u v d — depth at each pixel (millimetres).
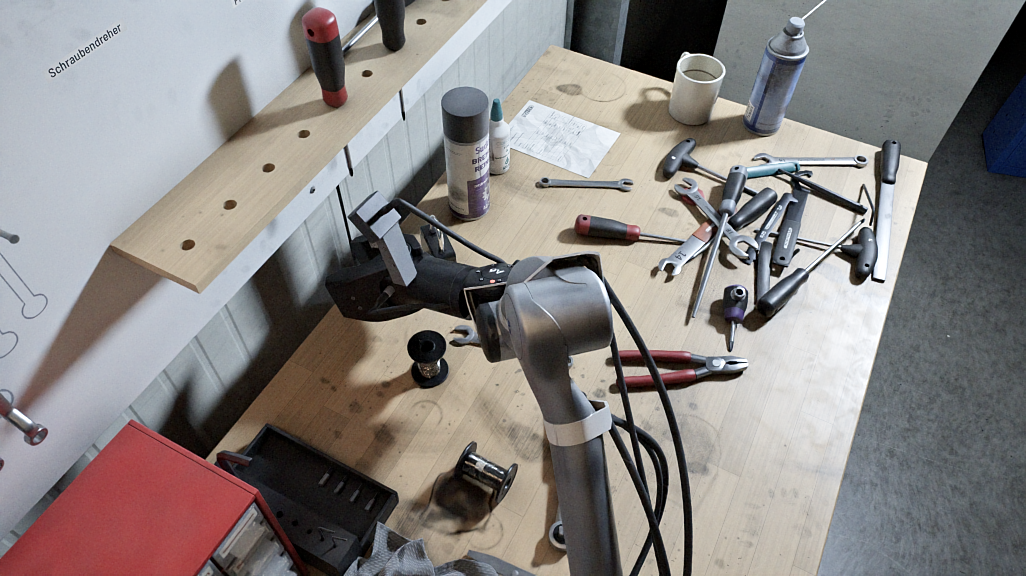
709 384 1003
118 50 575
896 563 1697
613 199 1210
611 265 1126
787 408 983
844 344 1045
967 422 1915
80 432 692
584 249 1144
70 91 552
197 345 1080
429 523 884
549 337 571
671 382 994
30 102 528
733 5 1895
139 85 605
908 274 2208
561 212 1191
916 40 1749
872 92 1886
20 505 660
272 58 733
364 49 809
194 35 636
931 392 1967
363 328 1051
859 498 1789
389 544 865
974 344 2060
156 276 703
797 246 1153
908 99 1855
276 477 910
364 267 943
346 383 997
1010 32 2957
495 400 984
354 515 883
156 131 638
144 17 585
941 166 2489
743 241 1134
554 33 1891
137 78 600
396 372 1009
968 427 1906
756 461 937
